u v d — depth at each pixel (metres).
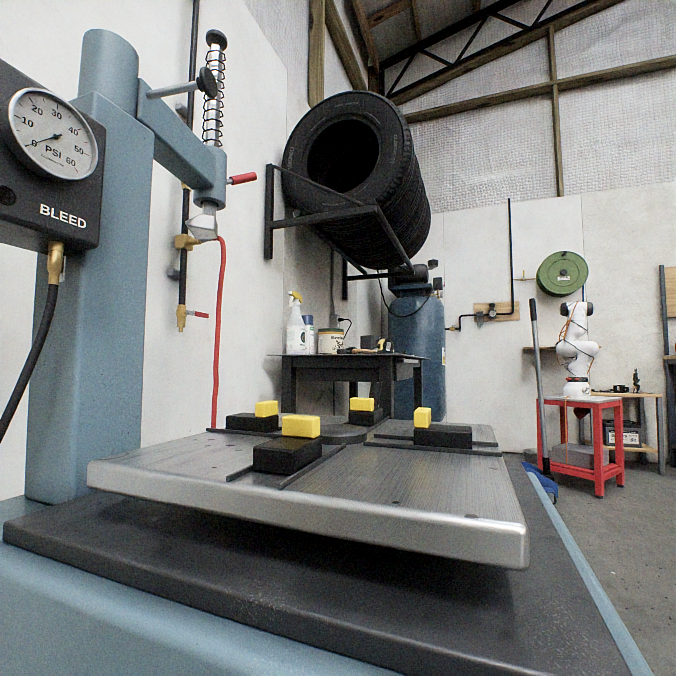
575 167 3.280
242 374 1.436
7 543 0.402
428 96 3.826
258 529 0.400
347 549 0.357
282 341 1.754
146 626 0.284
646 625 1.052
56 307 0.532
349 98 1.591
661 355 2.859
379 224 1.752
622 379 2.946
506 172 3.489
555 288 2.996
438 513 0.272
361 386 3.009
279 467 0.360
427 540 0.269
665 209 2.906
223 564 0.328
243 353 1.445
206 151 0.858
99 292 0.542
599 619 0.253
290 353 1.562
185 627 0.279
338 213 1.475
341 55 3.010
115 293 0.567
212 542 0.369
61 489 0.503
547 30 3.371
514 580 0.303
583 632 0.241
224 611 0.289
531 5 3.502
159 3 1.057
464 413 3.378
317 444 0.412
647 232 2.943
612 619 0.286
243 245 1.458
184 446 0.486
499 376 3.290
